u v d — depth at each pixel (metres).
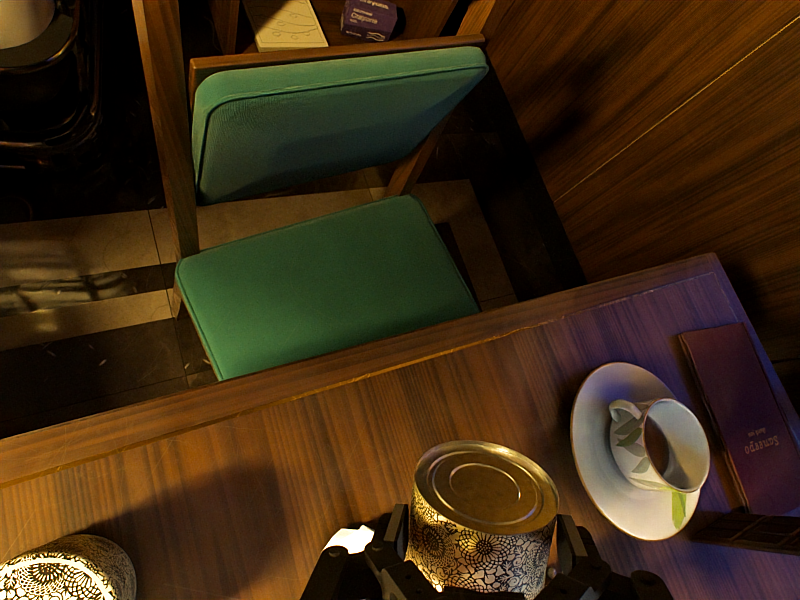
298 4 1.388
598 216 1.399
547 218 1.572
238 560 0.328
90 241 1.055
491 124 1.706
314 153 0.578
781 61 0.951
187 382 1.037
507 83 1.612
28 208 1.028
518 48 1.540
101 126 1.065
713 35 1.047
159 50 0.387
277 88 0.431
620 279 0.578
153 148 1.183
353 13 1.376
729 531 0.470
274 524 0.344
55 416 0.925
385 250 0.782
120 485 0.316
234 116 0.430
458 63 0.539
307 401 0.383
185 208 0.572
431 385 0.431
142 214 1.119
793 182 0.973
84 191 1.085
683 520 0.470
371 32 1.444
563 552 0.221
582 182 1.425
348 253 0.754
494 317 0.484
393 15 1.404
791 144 0.963
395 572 0.183
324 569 0.193
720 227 1.112
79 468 0.311
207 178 0.538
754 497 0.527
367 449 0.389
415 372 0.429
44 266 1.003
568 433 0.472
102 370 0.982
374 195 1.400
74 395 0.949
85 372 0.969
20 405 0.909
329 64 0.460
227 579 0.322
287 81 0.435
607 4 1.246
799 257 0.989
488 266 1.480
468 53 0.547
